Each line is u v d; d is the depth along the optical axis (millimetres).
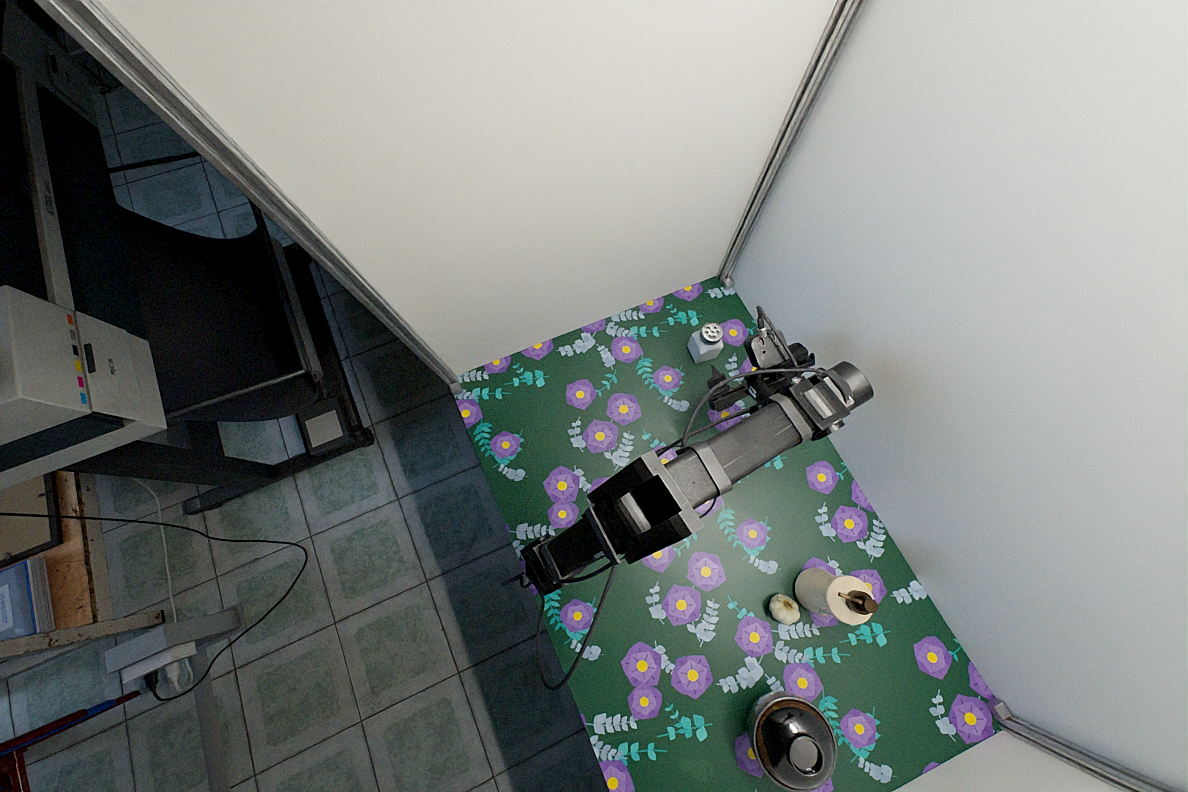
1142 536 435
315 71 337
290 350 1437
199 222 1934
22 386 696
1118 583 475
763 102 552
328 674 1423
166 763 1359
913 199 498
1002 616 643
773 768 623
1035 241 409
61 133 1009
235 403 1312
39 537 1348
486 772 1347
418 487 1598
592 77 430
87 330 834
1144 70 310
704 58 461
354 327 1785
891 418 679
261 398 1370
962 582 688
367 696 1405
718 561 797
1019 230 417
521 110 431
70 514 1378
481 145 449
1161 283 347
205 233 1917
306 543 1541
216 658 1430
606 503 474
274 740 1373
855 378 581
